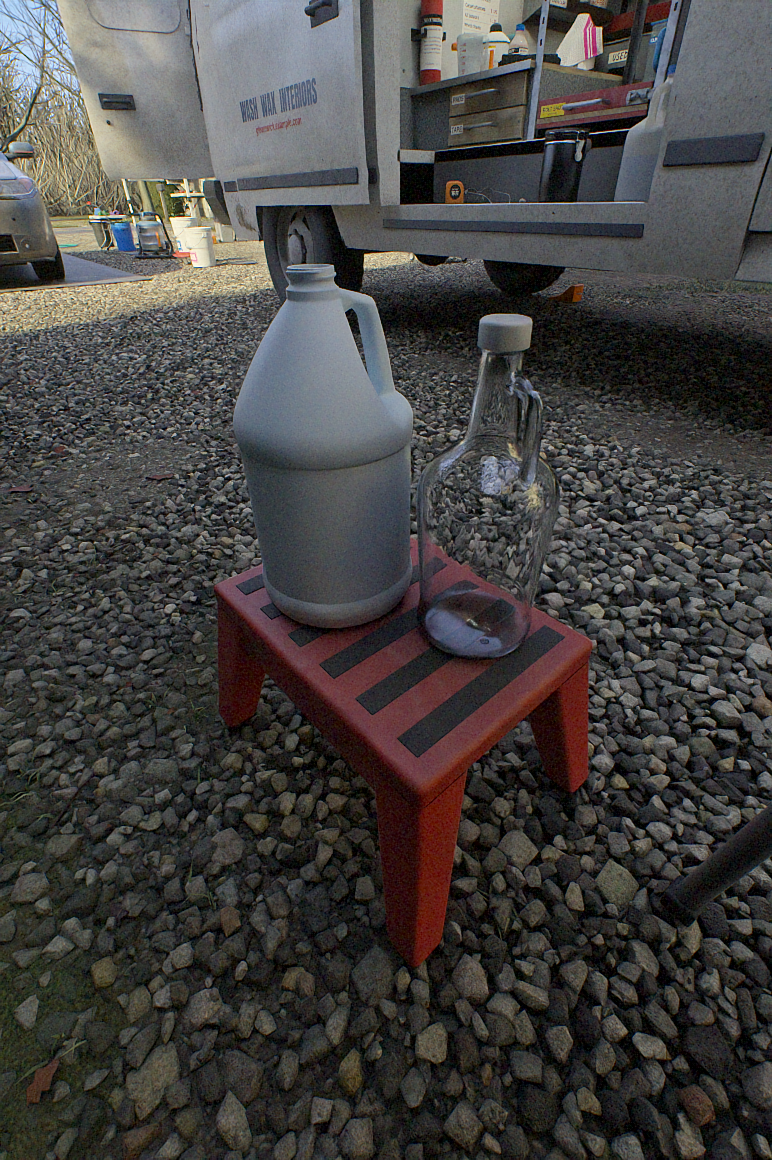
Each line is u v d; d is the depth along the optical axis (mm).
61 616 887
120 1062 427
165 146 3114
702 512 1160
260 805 609
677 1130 402
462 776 404
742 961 482
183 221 5861
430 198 2497
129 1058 426
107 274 5322
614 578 966
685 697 727
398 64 1877
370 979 468
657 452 1425
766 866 544
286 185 2334
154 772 641
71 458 1459
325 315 375
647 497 1221
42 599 934
